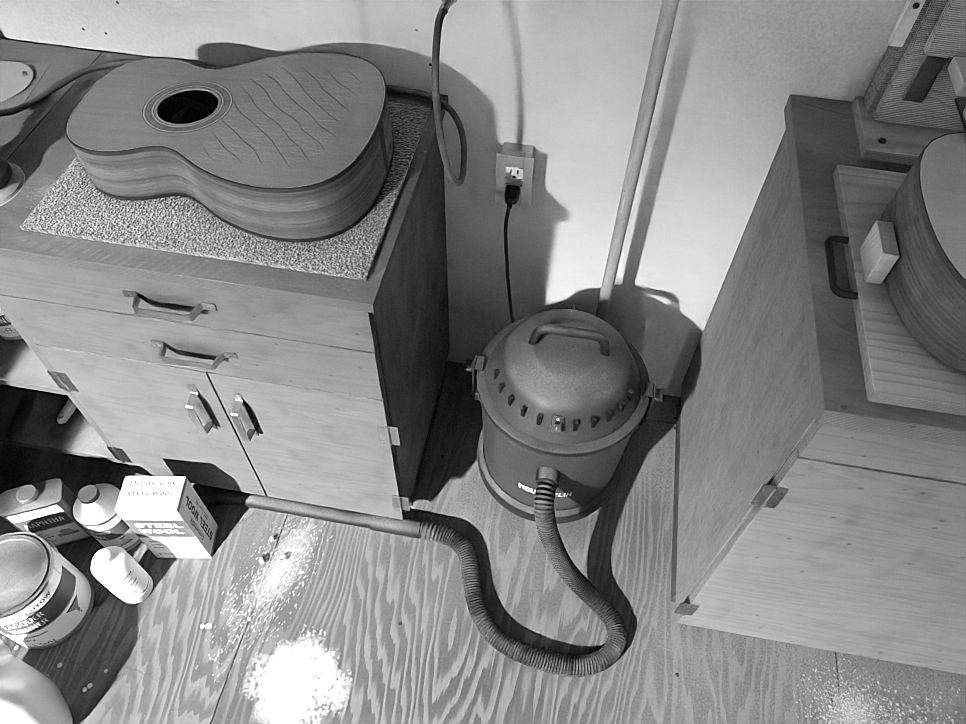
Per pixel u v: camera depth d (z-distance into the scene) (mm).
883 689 1492
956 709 1473
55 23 1332
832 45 1124
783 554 1163
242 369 1223
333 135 1055
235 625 1535
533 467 1458
